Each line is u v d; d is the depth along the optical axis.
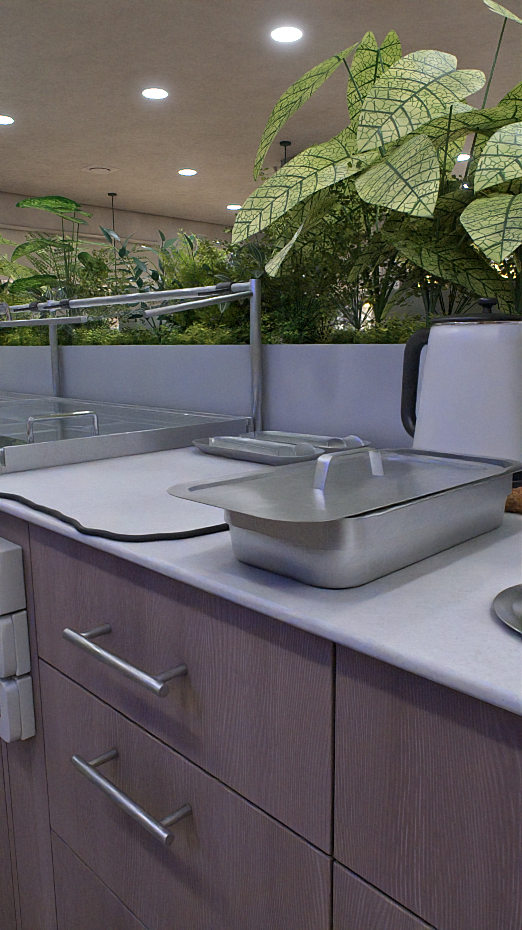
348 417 1.229
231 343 1.677
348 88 1.261
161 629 0.640
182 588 0.607
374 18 3.574
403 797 0.455
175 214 8.994
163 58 4.050
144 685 0.591
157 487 0.899
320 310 1.388
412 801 0.450
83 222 2.050
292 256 1.339
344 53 1.057
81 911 0.856
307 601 0.500
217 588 0.538
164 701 0.653
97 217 8.405
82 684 0.772
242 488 0.583
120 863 0.762
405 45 3.906
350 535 0.505
